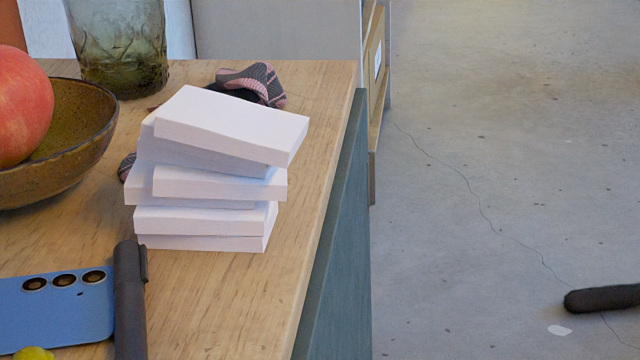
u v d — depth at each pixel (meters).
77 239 0.546
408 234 2.174
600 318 1.862
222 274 0.507
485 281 1.991
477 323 1.862
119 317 0.453
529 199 2.298
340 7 1.745
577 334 1.819
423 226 2.204
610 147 2.534
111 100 0.607
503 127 2.676
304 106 0.708
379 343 1.817
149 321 0.472
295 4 1.752
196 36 1.808
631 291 1.866
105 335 0.455
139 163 0.544
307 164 0.621
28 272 0.517
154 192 0.507
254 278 0.502
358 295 0.758
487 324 1.858
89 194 0.595
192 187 0.507
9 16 0.664
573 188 2.339
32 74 0.575
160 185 0.505
